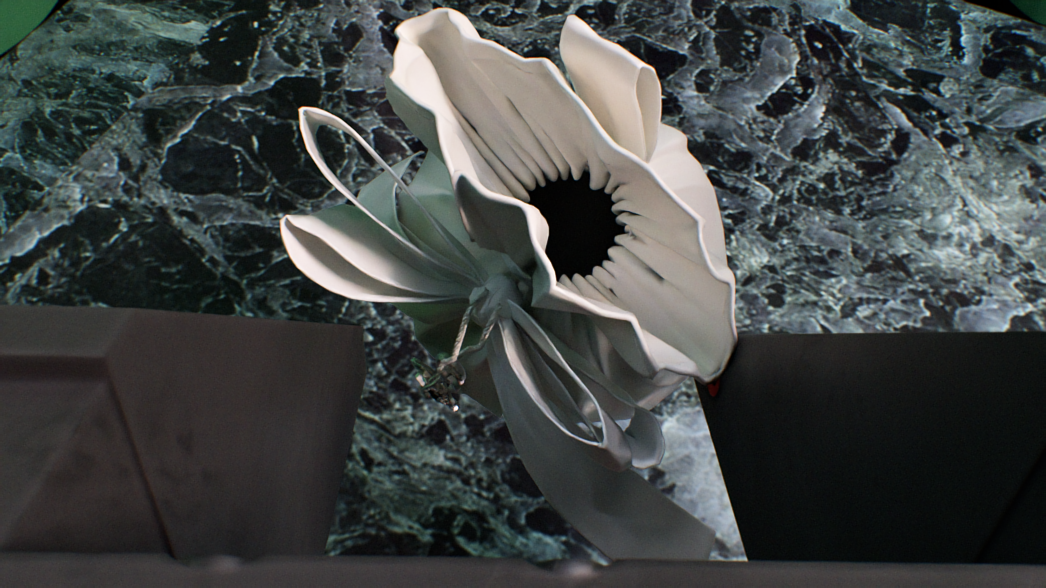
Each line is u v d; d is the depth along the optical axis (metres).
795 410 0.099
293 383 0.094
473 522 0.350
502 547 0.345
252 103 0.468
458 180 0.114
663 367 0.117
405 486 0.357
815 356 0.093
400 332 0.395
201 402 0.064
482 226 0.125
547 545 0.345
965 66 0.496
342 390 0.124
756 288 0.412
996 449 0.060
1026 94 0.484
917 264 0.421
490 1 0.516
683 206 0.111
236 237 0.421
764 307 0.406
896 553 0.074
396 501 0.354
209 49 0.489
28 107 0.465
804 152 0.458
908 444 0.072
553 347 0.126
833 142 0.462
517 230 0.123
